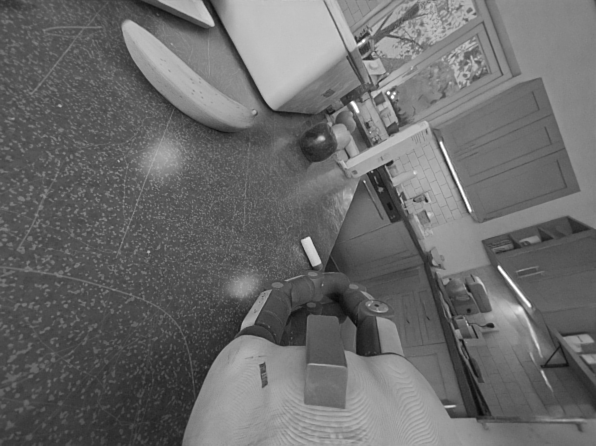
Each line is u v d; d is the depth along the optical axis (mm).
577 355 1437
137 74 217
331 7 348
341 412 82
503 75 2261
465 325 1874
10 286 107
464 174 2227
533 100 1902
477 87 2370
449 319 1829
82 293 127
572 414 1396
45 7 170
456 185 2559
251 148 336
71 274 126
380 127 2607
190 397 150
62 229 130
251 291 229
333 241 457
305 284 204
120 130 181
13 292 108
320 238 412
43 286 116
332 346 90
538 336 1842
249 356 110
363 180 2298
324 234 434
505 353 1855
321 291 216
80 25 188
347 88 617
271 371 100
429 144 2510
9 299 106
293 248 324
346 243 2586
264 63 408
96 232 143
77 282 127
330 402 83
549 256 2041
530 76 2087
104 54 196
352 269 2673
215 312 188
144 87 217
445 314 1721
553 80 2049
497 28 2141
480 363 1884
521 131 1986
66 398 108
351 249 2600
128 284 146
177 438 136
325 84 468
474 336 1549
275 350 114
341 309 226
